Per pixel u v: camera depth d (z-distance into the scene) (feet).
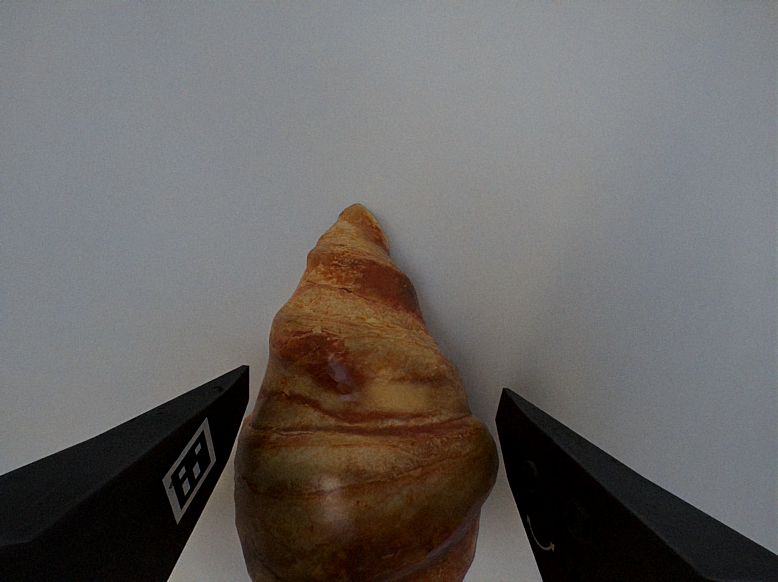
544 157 0.440
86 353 0.394
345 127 0.436
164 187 0.419
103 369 0.392
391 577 0.255
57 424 0.384
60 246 0.407
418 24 0.456
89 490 0.168
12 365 0.390
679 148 0.447
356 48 0.449
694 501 0.396
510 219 0.429
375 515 0.253
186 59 0.440
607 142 0.445
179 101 0.433
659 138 0.448
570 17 0.465
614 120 0.449
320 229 0.420
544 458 0.265
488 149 0.439
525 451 0.288
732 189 0.443
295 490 0.261
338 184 0.427
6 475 0.172
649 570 0.184
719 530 0.189
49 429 0.383
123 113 0.429
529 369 0.408
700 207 0.439
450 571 0.288
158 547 0.222
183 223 0.415
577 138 0.445
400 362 0.303
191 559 0.373
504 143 0.441
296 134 0.433
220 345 0.400
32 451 0.380
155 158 0.423
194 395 0.262
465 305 0.414
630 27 0.466
